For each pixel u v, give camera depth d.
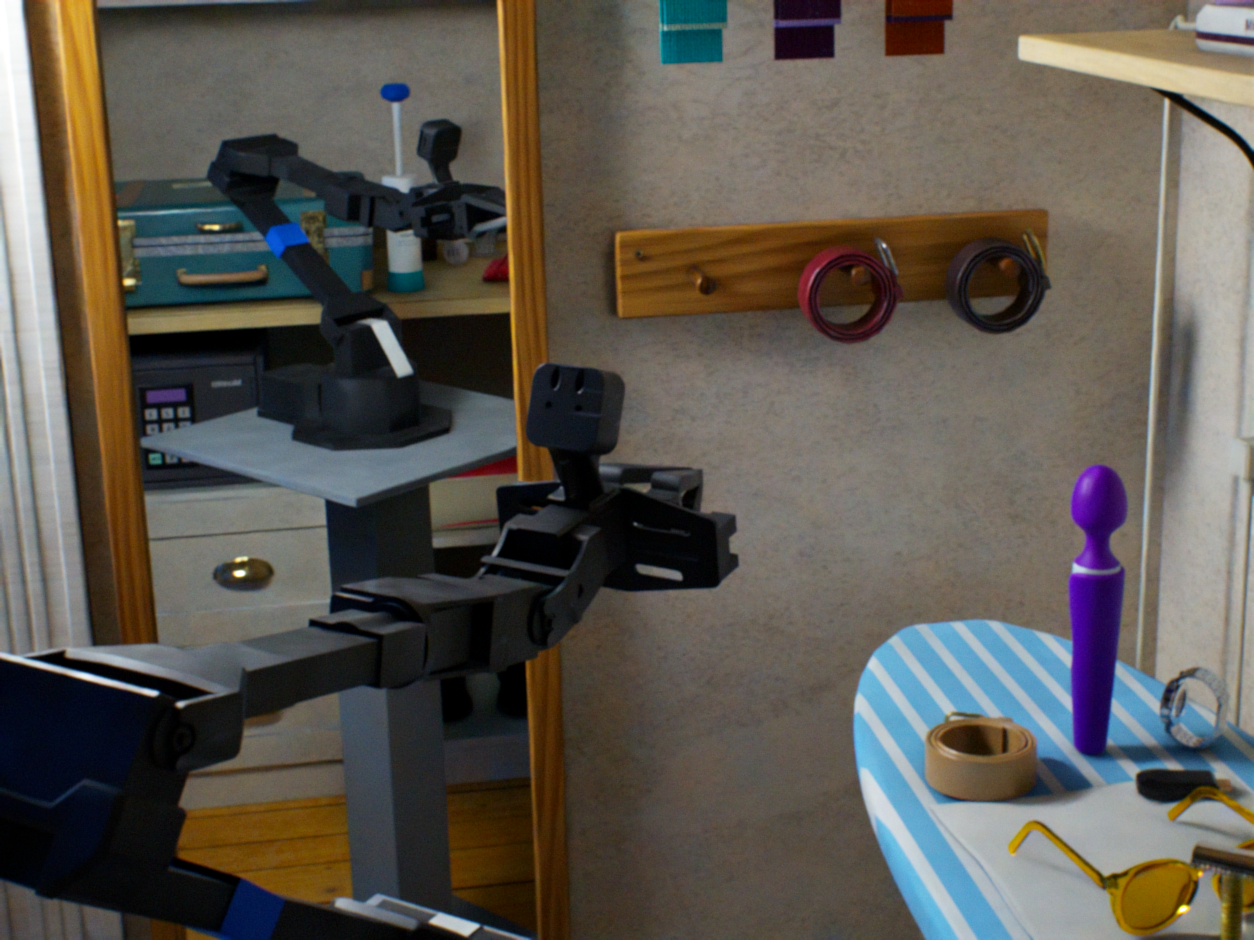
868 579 1.823
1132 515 1.854
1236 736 1.502
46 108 1.589
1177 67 1.268
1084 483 1.416
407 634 0.896
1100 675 1.446
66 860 0.704
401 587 0.961
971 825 1.364
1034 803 1.395
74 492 1.653
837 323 1.720
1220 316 1.710
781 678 1.834
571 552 1.031
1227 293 1.693
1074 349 1.799
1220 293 1.707
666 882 1.869
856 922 1.916
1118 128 1.751
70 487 1.650
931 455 1.802
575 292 1.704
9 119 1.571
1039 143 1.742
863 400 1.777
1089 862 1.309
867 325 1.695
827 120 1.704
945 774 1.408
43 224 1.591
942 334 1.773
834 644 1.835
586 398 1.033
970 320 1.709
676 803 1.849
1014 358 1.791
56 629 1.686
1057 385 1.806
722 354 1.742
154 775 0.724
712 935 1.892
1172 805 1.388
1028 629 1.735
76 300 1.633
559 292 1.702
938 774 1.414
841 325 1.712
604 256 1.701
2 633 1.675
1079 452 1.827
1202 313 1.745
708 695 1.826
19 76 1.558
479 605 0.967
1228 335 1.696
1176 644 1.848
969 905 1.261
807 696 1.844
